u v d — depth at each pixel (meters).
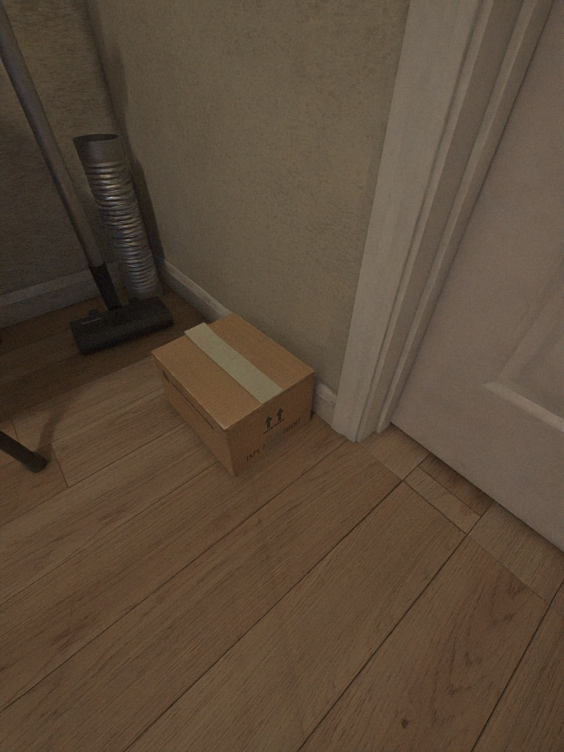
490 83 0.307
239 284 0.767
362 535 0.553
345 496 0.600
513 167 0.356
